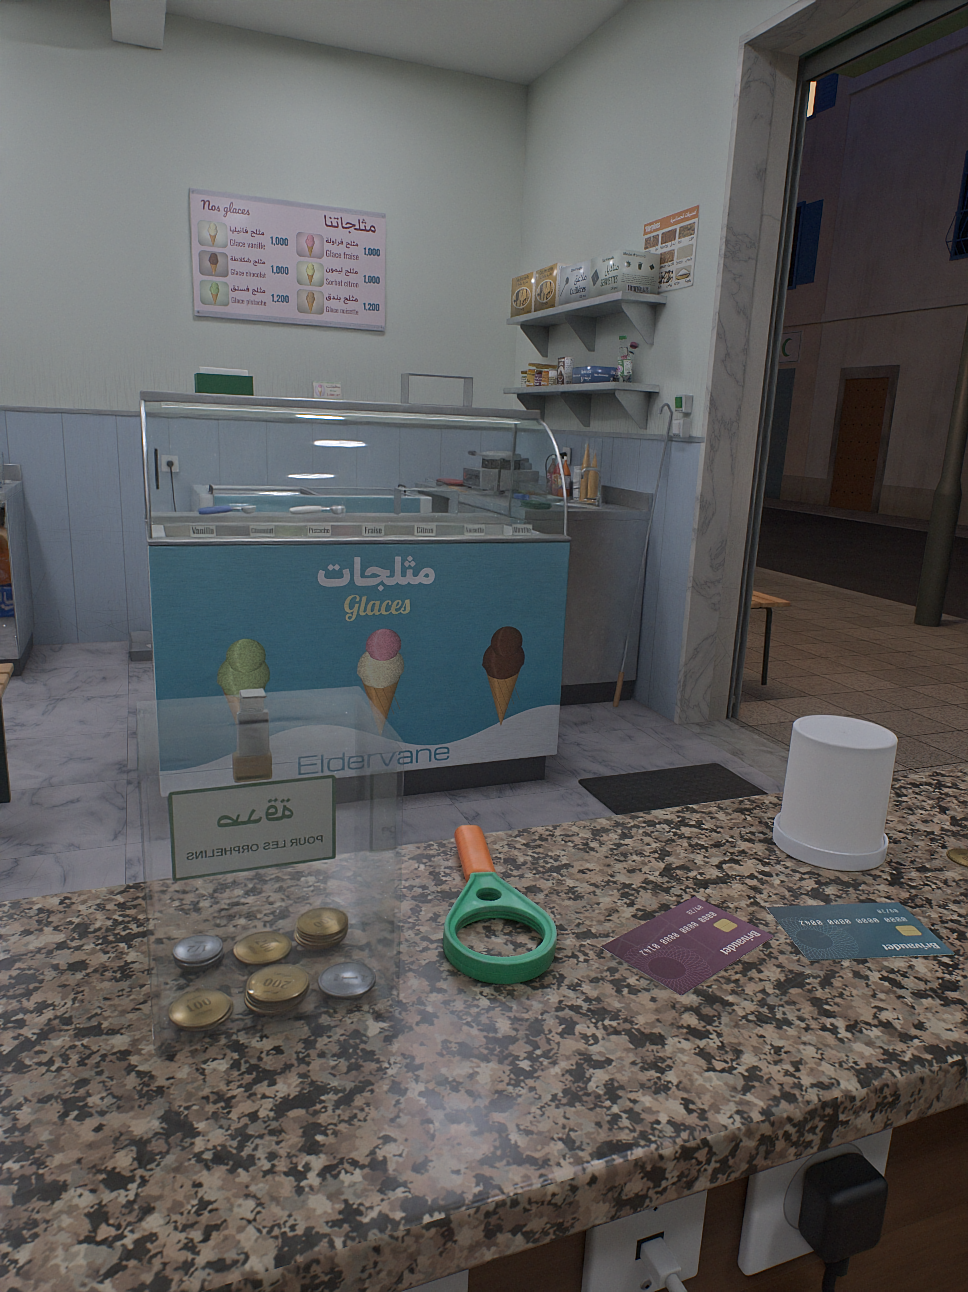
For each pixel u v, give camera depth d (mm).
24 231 4182
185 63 4261
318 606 2644
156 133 4285
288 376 4776
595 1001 432
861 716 4032
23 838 2558
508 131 4898
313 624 2652
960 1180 498
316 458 4934
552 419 4804
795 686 4472
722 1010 429
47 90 4086
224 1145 337
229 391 2718
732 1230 434
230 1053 386
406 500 4515
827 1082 384
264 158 4484
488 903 495
